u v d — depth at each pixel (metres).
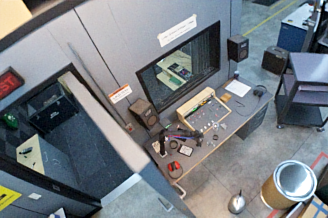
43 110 3.502
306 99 2.080
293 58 2.061
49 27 0.974
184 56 3.070
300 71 1.910
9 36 0.860
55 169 2.471
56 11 0.936
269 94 2.170
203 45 2.049
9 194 1.431
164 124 1.988
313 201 1.548
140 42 1.392
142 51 1.450
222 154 2.614
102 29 1.167
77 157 3.238
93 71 1.304
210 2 1.551
